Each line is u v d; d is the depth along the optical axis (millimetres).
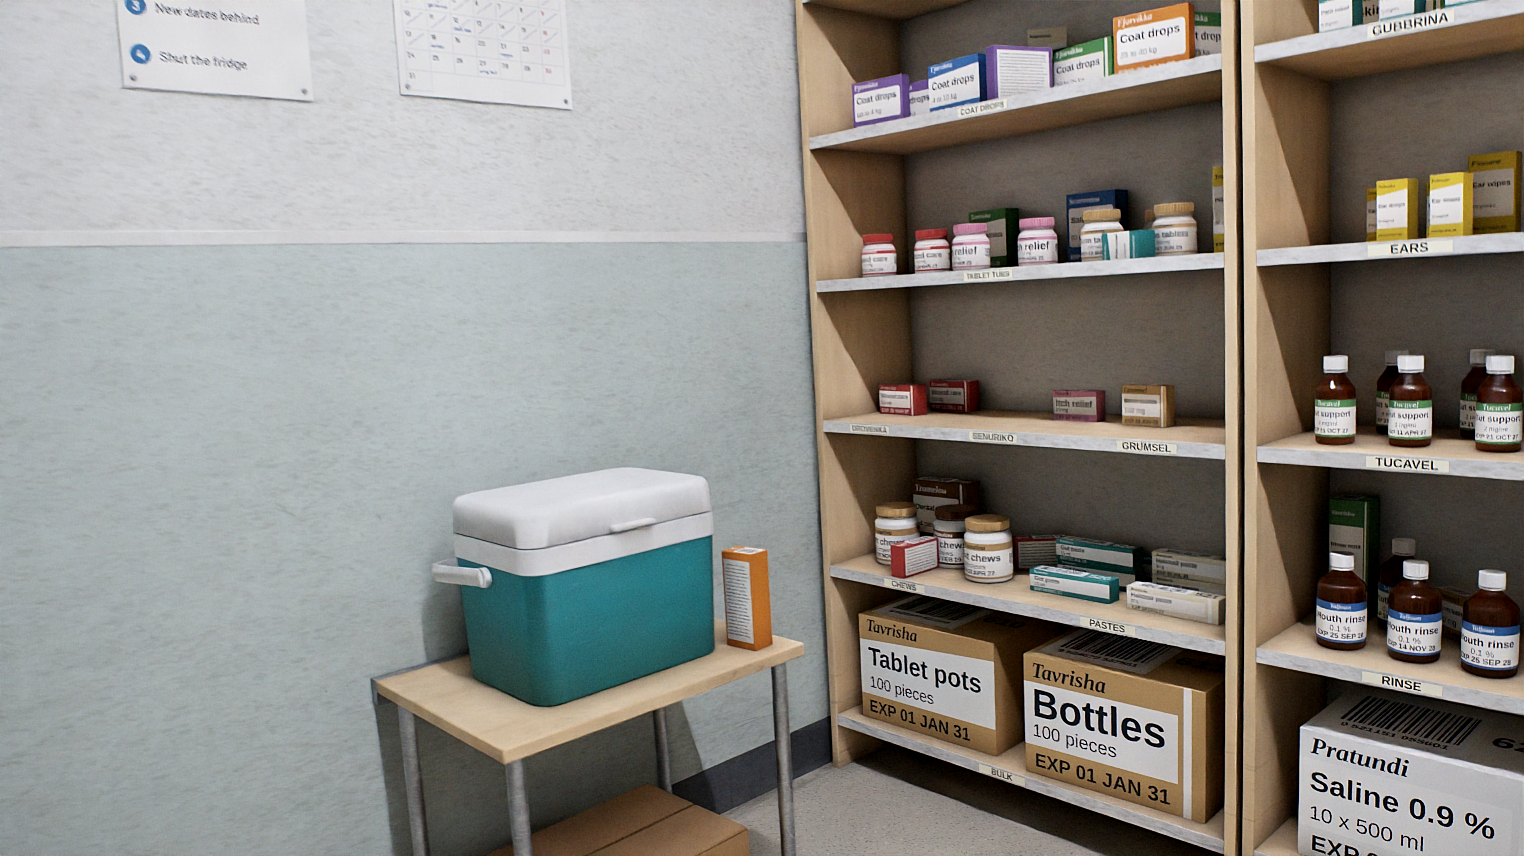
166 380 1377
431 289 1621
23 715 1283
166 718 1395
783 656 1612
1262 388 1527
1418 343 1610
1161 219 1690
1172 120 1850
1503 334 1526
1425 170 1574
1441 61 1524
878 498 2287
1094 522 2060
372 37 1539
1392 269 1624
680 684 1489
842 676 2237
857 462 2236
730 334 2035
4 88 1239
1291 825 1663
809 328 2180
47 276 1279
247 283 1439
